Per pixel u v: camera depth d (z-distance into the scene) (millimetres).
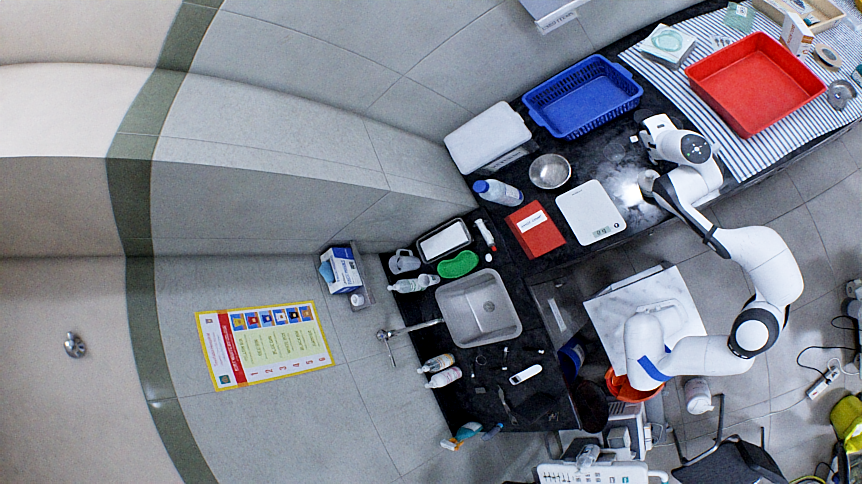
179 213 555
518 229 1035
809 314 655
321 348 956
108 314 509
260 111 607
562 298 1284
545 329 976
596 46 733
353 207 847
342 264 1057
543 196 979
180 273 731
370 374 1030
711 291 1118
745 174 510
